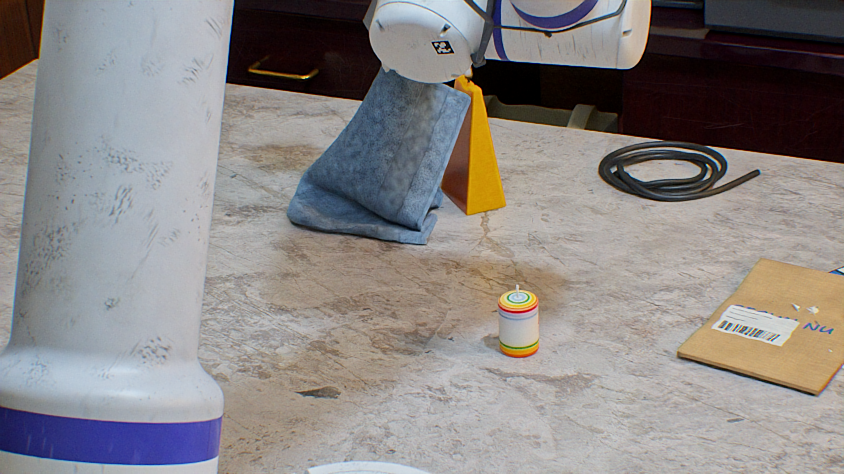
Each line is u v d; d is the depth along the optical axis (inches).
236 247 75.62
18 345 40.50
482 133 76.01
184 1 40.00
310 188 78.49
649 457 59.42
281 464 60.28
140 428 39.27
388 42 60.95
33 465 39.00
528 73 109.89
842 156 85.64
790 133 86.32
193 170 40.63
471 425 61.84
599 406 62.49
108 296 39.65
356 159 75.69
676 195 77.15
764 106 86.28
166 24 39.80
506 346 65.81
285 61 98.02
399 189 75.19
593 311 68.77
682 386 63.39
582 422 61.61
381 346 67.22
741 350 64.85
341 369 65.83
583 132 84.81
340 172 76.50
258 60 98.83
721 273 71.02
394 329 68.36
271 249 75.26
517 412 62.44
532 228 75.68
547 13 56.94
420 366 65.70
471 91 75.25
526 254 73.50
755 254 72.35
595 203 77.58
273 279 72.74
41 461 38.95
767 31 84.83
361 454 60.56
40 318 39.99
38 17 111.08
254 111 89.62
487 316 68.88
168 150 40.03
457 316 69.02
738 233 74.16
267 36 97.79
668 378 63.95
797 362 63.93
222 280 72.91
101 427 38.95
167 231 40.18
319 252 74.75
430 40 60.19
